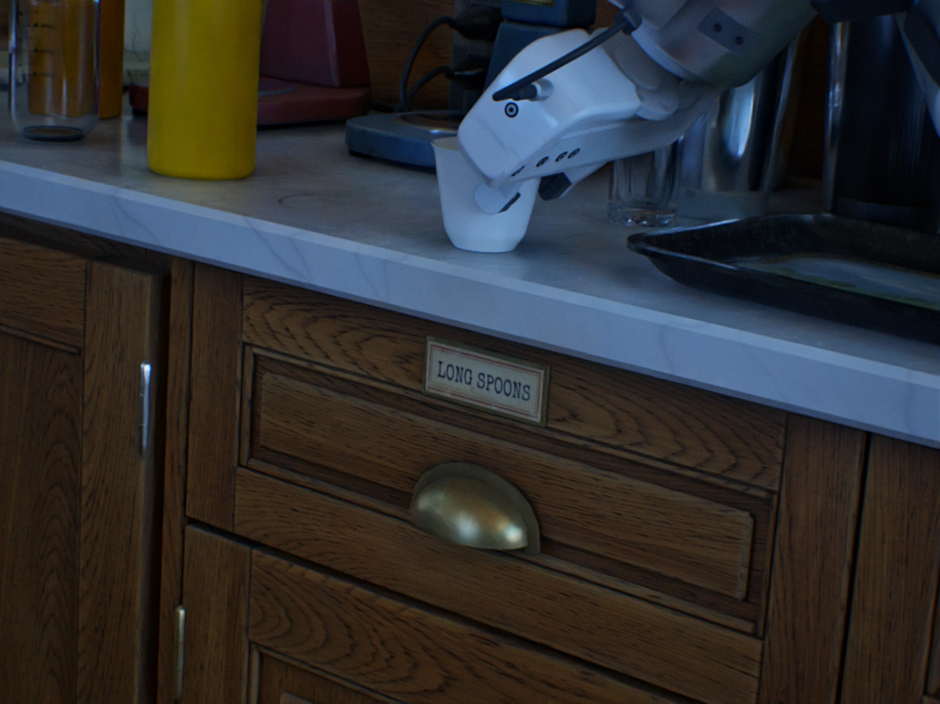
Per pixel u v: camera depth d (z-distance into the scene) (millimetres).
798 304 1125
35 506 1510
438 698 1282
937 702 1063
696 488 1147
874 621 1079
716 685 1148
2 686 1566
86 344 1436
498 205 1207
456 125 1556
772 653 1122
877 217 1346
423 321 1246
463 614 1259
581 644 1205
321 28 1749
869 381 1039
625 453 1167
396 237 1274
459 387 1233
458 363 1231
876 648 1080
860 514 1082
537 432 1205
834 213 1371
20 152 1491
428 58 1852
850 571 1086
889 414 1034
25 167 1436
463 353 1227
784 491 1102
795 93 1529
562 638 1213
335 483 1323
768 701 1128
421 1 1847
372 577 1303
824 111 1477
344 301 1285
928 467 1046
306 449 1326
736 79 1134
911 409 1026
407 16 1860
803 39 1517
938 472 1043
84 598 1477
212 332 1363
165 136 1425
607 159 1226
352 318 1282
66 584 1500
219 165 1426
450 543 1258
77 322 1439
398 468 1278
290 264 1282
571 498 1196
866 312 1093
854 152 1349
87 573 1470
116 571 1450
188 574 1412
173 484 1410
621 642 1186
